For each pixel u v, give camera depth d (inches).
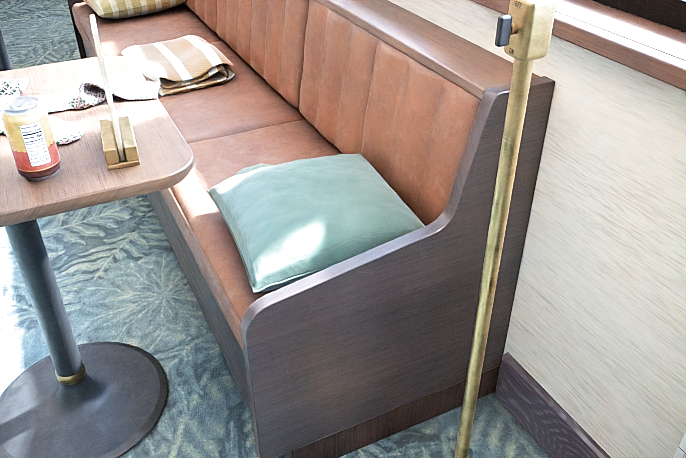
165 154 43.75
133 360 67.07
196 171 65.13
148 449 59.04
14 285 78.32
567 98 45.83
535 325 56.04
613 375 48.81
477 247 51.81
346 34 62.01
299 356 49.07
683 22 40.67
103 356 67.45
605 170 44.35
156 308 74.77
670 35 40.33
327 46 64.83
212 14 97.82
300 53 72.68
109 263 81.77
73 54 144.14
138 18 107.37
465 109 47.43
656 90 39.07
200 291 66.43
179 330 71.76
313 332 48.41
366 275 47.81
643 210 42.27
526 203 51.72
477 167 47.20
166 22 105.03
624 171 42.87
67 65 57.50
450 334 56.17
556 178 48.95
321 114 68.17
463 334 57.02
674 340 42.70
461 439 44.35
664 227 41.11
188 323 72.68
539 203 51.46
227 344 59.64
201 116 75.73
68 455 57.70
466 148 47.14
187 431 60.64
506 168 32.41
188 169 42.80
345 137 63.91
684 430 43.89
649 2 42.49
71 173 41.71
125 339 70.65
